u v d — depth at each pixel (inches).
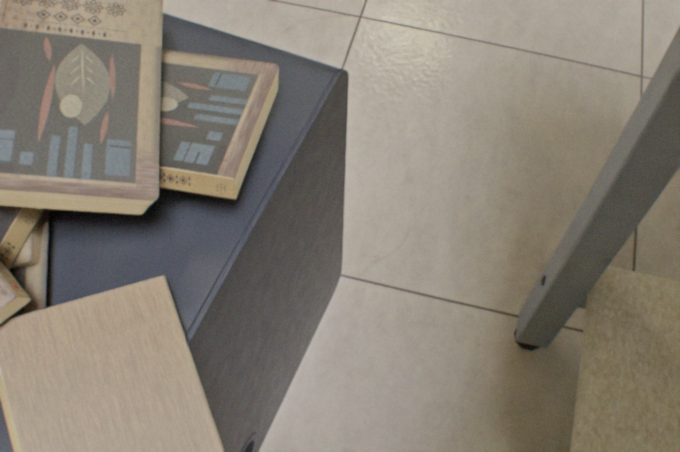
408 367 33.19
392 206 37.64
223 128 18.08
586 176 38.92
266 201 19.42
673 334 26.67
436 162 39.14
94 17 18.52
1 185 15.09
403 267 35.84
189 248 18.63
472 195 38.11
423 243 36.56
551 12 45.43
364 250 36.28
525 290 35.33
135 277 18.17
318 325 34.05
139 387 16.00
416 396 32.49
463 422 31.91
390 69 42.51
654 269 36.07
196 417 16.02
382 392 32.56
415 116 40.74
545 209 37.77
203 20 44.29
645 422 24.91
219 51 22.17
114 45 18.24
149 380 16.12
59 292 17.89
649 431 24.75
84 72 17.45
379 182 38.39
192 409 16.07
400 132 40.13
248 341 22.68
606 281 27.78
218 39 22.44
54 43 17.64
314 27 44.15
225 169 17.25
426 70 42.54
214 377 20.45
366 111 40.84
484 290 35.29
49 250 18.50
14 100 16.35
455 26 44.50
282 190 20.36
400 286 35.30
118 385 15.91
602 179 22.87
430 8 45.26
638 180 21.07
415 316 34.51
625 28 44.93
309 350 33.51
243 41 22.50
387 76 42.22
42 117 16.35
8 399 15.21
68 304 16.41
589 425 24.85
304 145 20.86
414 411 32.13
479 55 43.29
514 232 37.01
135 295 16.88
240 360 22.57
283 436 31.42
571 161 39.41
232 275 18.74
